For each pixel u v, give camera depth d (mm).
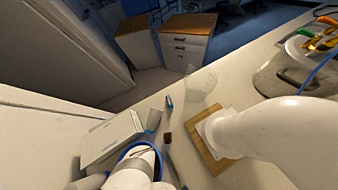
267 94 332
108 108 1514
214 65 476
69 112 360
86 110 436
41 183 224
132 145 310
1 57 680
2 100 227
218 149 213
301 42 244
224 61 480
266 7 2351
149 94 1536
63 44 780
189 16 1200
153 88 1593
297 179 68
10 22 585
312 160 59
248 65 440
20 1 546
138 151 159
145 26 1253
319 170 57
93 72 1094
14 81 822
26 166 217
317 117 60
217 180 245
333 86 208
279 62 274
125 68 1648
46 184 230
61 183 254
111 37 1922
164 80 1655
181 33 1005
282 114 73
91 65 1020
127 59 2231
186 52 1212
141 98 1517
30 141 241
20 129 236
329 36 233
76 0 1082
